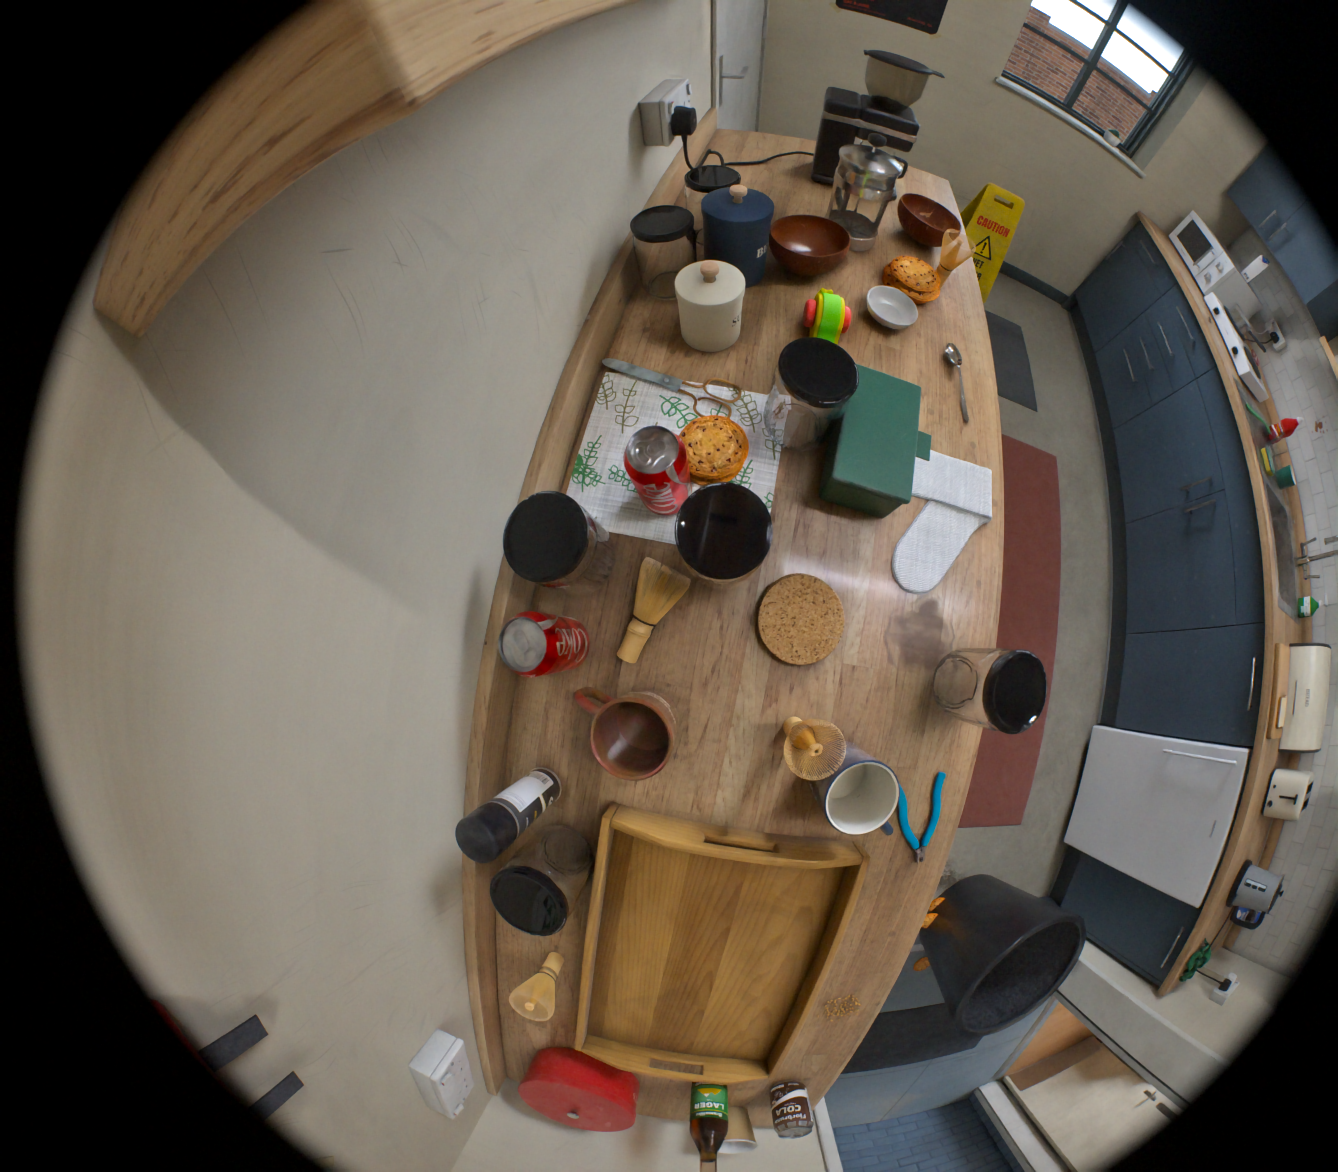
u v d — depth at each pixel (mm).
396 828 257
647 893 410
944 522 479
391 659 259
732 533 347
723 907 407
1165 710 895
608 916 403
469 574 358
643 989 384
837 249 514
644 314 526
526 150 214
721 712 451
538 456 431
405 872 260
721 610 467
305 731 168
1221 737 595
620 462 491
